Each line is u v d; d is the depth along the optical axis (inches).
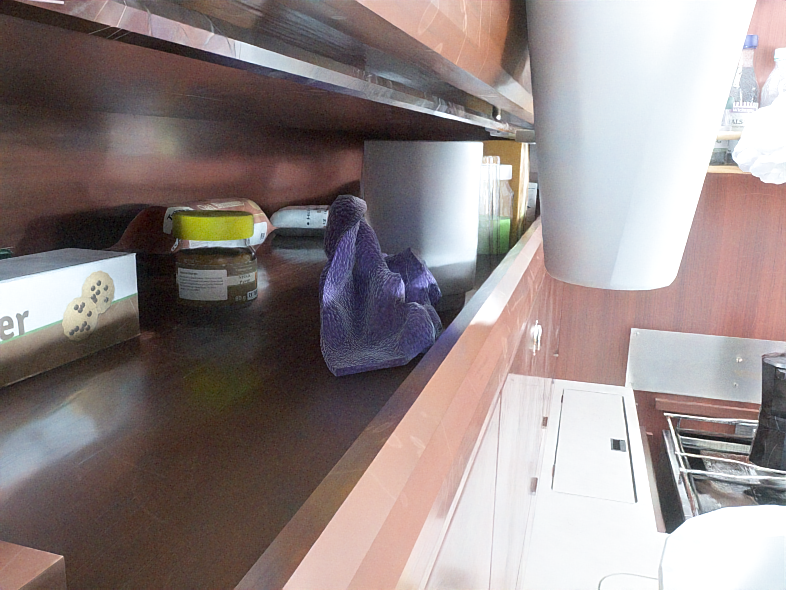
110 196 25.76
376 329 14.84
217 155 32.91
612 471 43.53
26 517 8.22
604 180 11.11
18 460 9.67
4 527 8.00
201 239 17.79
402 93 8.96
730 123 50.77
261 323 17.36
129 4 3.66
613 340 58.91
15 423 10.92
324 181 46.50
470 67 9.21
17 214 21.62
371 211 18.87
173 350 14.94
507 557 20.13
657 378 58.27
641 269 11.49
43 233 22.72
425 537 6.46
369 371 13.85
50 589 5.98
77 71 10.35
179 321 17.37
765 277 54.59
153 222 22.58
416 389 8.47
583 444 47.44
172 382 12.95
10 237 21.42
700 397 57.82
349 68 7.06
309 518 5.62
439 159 17.82
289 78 5.90
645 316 57.77
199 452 10.05
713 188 54.37
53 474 9.29
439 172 17.89
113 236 26.11
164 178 28.95
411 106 9.76
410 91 9.40
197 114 25.10
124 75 10.81
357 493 5.84
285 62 5.57
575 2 10.44
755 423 56.88
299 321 17.65
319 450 10.21
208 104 18.42
